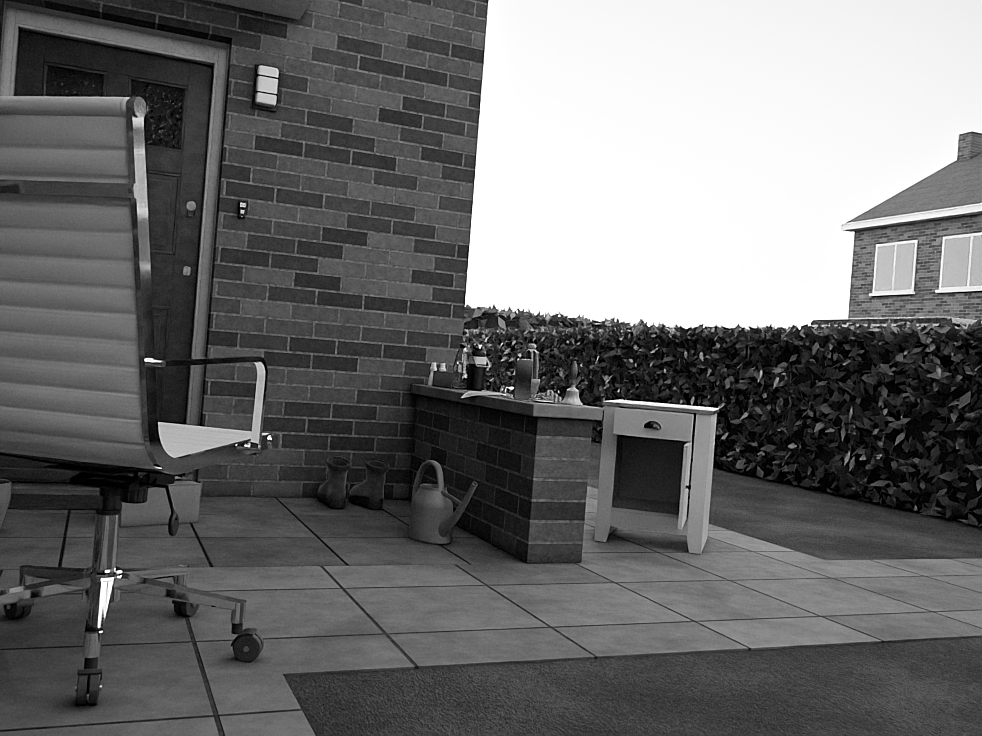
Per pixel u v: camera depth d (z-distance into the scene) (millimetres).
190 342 4450
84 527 3379
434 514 3570
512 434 3538
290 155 4371
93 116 1698
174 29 4203
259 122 4314
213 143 4416
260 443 2158
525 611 2693
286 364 4391
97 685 1758
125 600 2491
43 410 1848
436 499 3586
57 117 1716
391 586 2864
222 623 2353
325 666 2092
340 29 4444
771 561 3747
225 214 4267
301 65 4379
